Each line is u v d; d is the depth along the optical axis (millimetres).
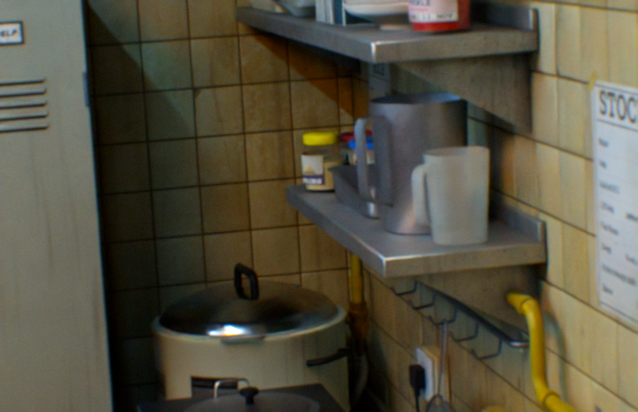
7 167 3097
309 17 3097
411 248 2558
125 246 3654
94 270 3153
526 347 2623
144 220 3654
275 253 3719
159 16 3600
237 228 3696
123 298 3668
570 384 2501
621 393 2308
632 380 2264
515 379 2756
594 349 2392
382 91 3434
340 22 2830
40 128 3097
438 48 2474
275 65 3663
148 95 3618
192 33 3619
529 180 2603
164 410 3145
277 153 3689
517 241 2563
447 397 3142
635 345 2243
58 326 3155
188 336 3337
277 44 3658
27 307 3139
